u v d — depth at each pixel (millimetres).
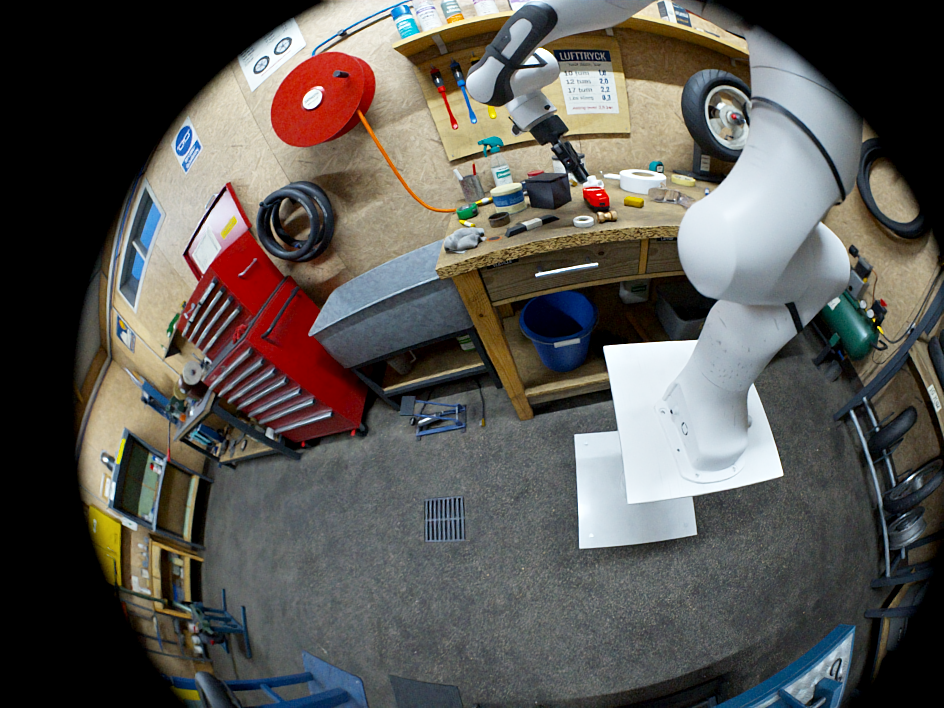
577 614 825
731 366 267
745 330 234
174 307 646
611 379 513
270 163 430
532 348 1230
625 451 437
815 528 641
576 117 575
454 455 1294
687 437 387
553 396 1148
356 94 299
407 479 1283
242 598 1007
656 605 765
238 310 641
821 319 1033
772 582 626
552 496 1095
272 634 853
